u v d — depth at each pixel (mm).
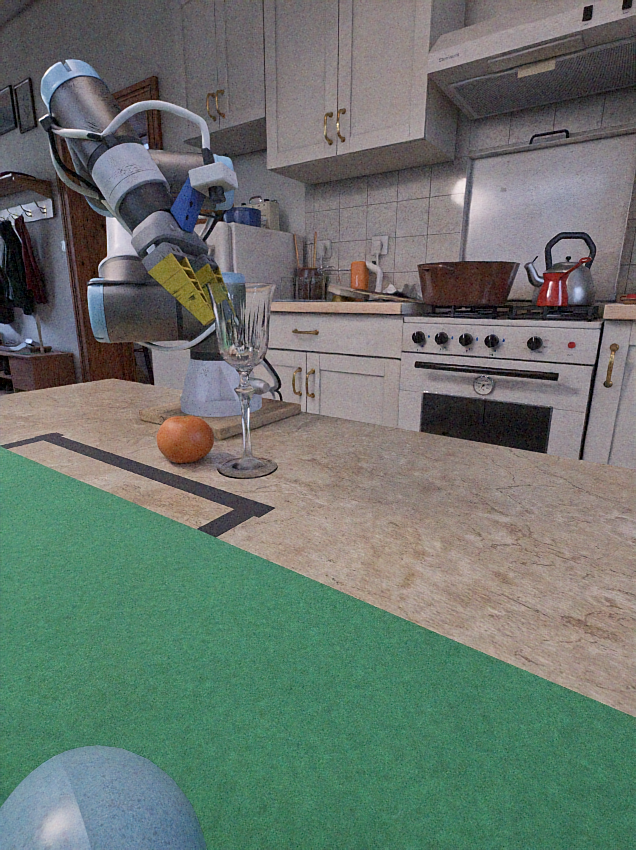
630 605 283
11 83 3563
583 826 161
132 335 635
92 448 576
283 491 450
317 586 296
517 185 1681
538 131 1646
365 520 391
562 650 246
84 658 236
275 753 187
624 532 371
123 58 2791
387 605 283
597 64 1316
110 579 302
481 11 1671
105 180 440
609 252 1554
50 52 3196
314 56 1743
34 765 182
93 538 354
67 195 3395
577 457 1252
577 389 1217
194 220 466
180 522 387
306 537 363
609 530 374
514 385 1307
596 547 349
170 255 416
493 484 467
